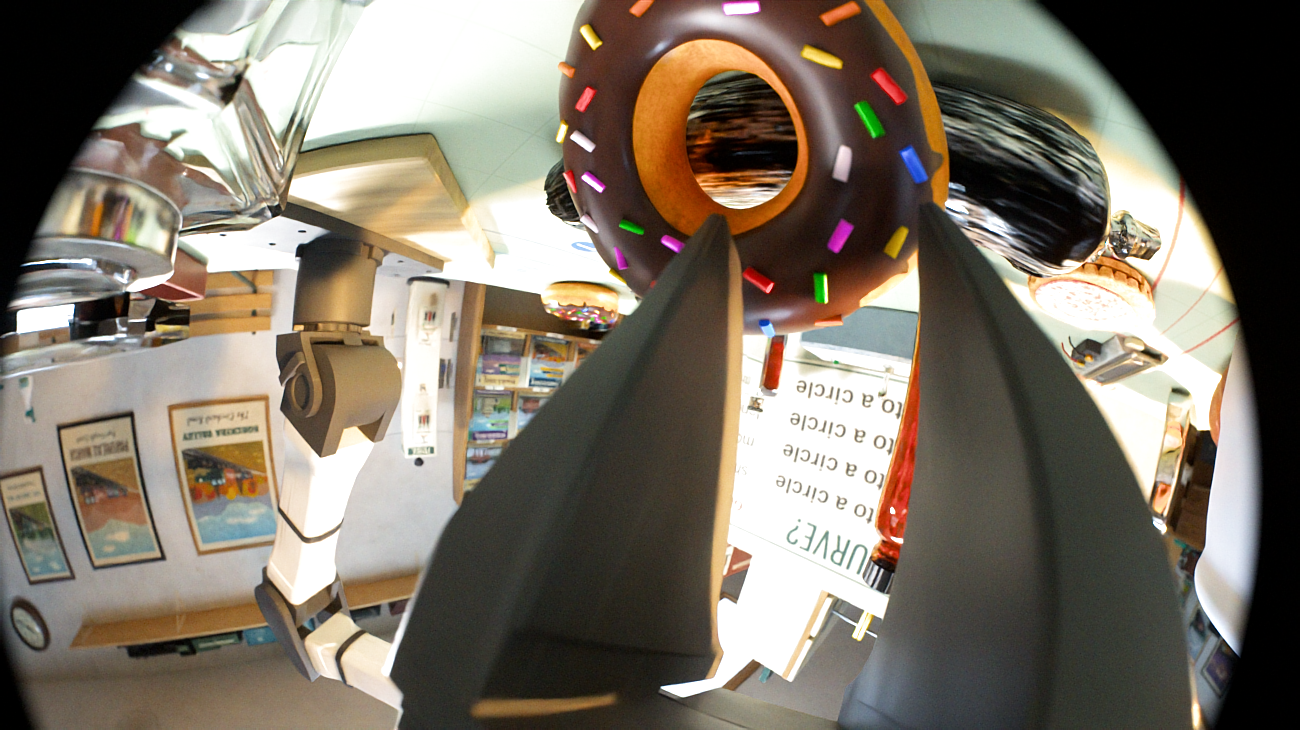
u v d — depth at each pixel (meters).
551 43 0.054
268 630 1.223
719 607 2.764
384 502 1.697
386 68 0.051
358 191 0.115
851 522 0.384
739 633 0.546
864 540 0.372
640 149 0.061
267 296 0.929
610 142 0.058
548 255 0.290
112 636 0.508
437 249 0.227
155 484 0.773
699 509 0.058
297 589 0.247
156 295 0.129
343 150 0.086
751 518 0.494
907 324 0.225
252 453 1.136
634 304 0.485
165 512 0.832
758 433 0.472
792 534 0.447
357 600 1.572
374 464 1.604
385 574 1.800
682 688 1.908
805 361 0.405
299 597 0.252
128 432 0.612
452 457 1.897
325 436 0.184
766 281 0.061
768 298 0.064
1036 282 0.081
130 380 0.570
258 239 0.119
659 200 0.071
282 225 0.113
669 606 0.056
